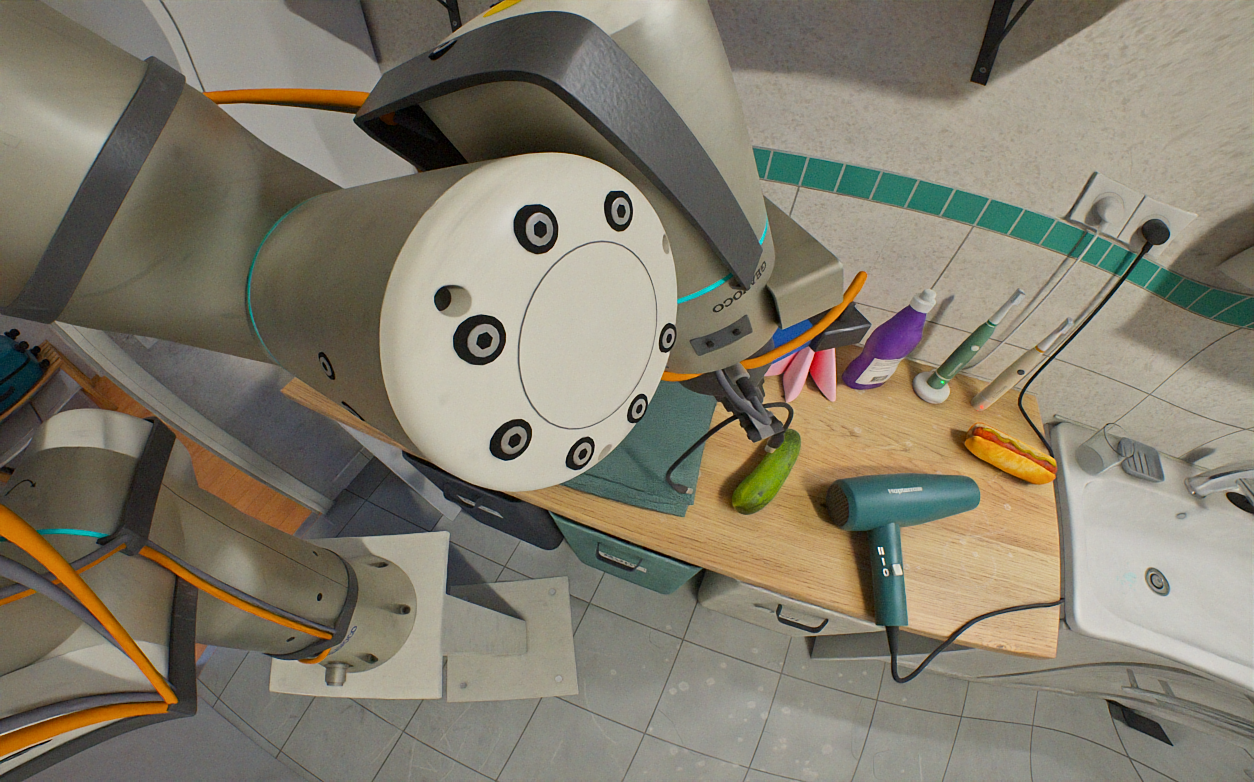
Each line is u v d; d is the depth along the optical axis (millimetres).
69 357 1719
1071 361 594
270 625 284
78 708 107
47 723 102
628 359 122
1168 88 281
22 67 61
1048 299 542
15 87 60
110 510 173
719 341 208
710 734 995
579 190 91
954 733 906
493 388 86
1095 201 405
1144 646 394
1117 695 696
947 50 374
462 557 1349
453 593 1258
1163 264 403
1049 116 369
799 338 249
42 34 65
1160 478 555
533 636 1174
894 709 991
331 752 926
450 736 992
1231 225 331
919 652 668
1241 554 543
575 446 113
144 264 102
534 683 1087
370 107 115
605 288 105
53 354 1455
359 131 684
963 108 419
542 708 1052
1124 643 406
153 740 652
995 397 621
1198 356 446
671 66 101
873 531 493
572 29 83
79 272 83
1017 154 427
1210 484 506
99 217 80
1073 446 640
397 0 546
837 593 482
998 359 662
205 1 348
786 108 512
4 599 99
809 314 209
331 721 991
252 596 251
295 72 531
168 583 187
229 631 251
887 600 441
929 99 430
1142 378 536
